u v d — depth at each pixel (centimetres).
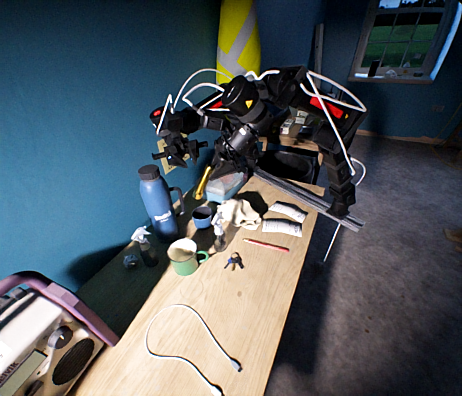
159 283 65.6
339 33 293.8
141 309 59.4
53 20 45.5
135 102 68.4
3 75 41.2
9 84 42.2
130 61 63.2
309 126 173.2
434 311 129.3
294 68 41.8
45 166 51.3
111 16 55.4
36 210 52.0
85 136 57.6
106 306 60.4
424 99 290.7
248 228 82.0
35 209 51.8
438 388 101.0
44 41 45.2
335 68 317.9
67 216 58.9
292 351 116.5
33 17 42.6
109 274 68.8
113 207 71.6
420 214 196.7
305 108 45.5
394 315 128.6
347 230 185.2
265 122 42.9
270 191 101.0
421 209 202.1
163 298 61.7
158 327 55.4
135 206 80.2
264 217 87.1
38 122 47.9
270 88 41.4
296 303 137.4
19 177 47.5
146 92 71.0
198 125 71.1
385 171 258.5
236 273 67.3
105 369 48.7
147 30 65.3
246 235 79.8
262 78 43.0
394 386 103.0
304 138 154.1
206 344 51.9
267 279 65.1
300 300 138.8
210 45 93.7
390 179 244.4
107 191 68.0
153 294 62.8
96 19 52.6
